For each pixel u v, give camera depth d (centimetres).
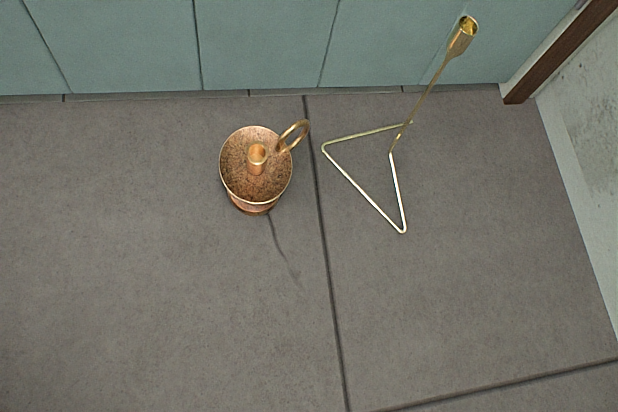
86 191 60.2
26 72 56.4
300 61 63.9
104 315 55.3
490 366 63.4
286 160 60.0
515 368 64.0
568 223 75.0
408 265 66.2
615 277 68.7
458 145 75.9
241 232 62.7
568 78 75.2
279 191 58.1
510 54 71.5
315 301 61.4
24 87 58.7
